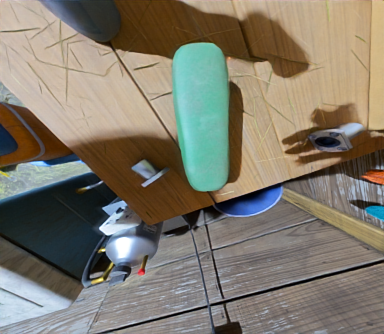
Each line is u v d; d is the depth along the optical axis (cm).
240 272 47.0
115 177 17.4
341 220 44.9
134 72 13.1
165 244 75.0
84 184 75.6
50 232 49.5
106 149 15.9
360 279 34.9
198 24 11.9
